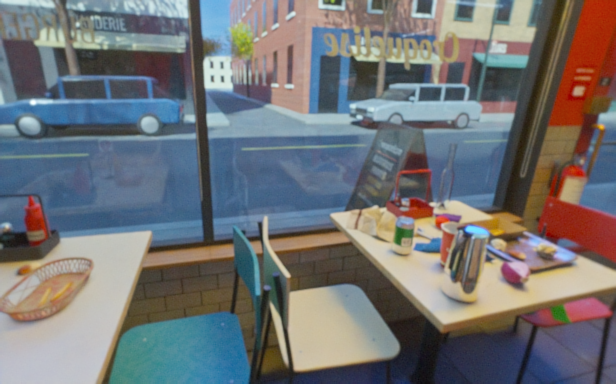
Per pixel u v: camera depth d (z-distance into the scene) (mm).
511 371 1499
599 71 1621
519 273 902
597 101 1637
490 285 915
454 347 1627
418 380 1369
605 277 970
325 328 1124
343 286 1362
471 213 1435
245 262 1034
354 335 1095
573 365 1544
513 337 1703
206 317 1164
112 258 1011
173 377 925
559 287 914
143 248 1076
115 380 913
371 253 1077
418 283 918
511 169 1793
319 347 1042
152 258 1319
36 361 641
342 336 1090
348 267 1572
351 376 1452
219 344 1045
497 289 898
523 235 1198
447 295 861
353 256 1560
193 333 1088
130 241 1121
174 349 1022
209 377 927
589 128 1729
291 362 948
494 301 847
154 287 1326
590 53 1569
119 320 756
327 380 1430
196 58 1185
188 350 1019
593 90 1650
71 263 979
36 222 1012
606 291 925
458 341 1665
